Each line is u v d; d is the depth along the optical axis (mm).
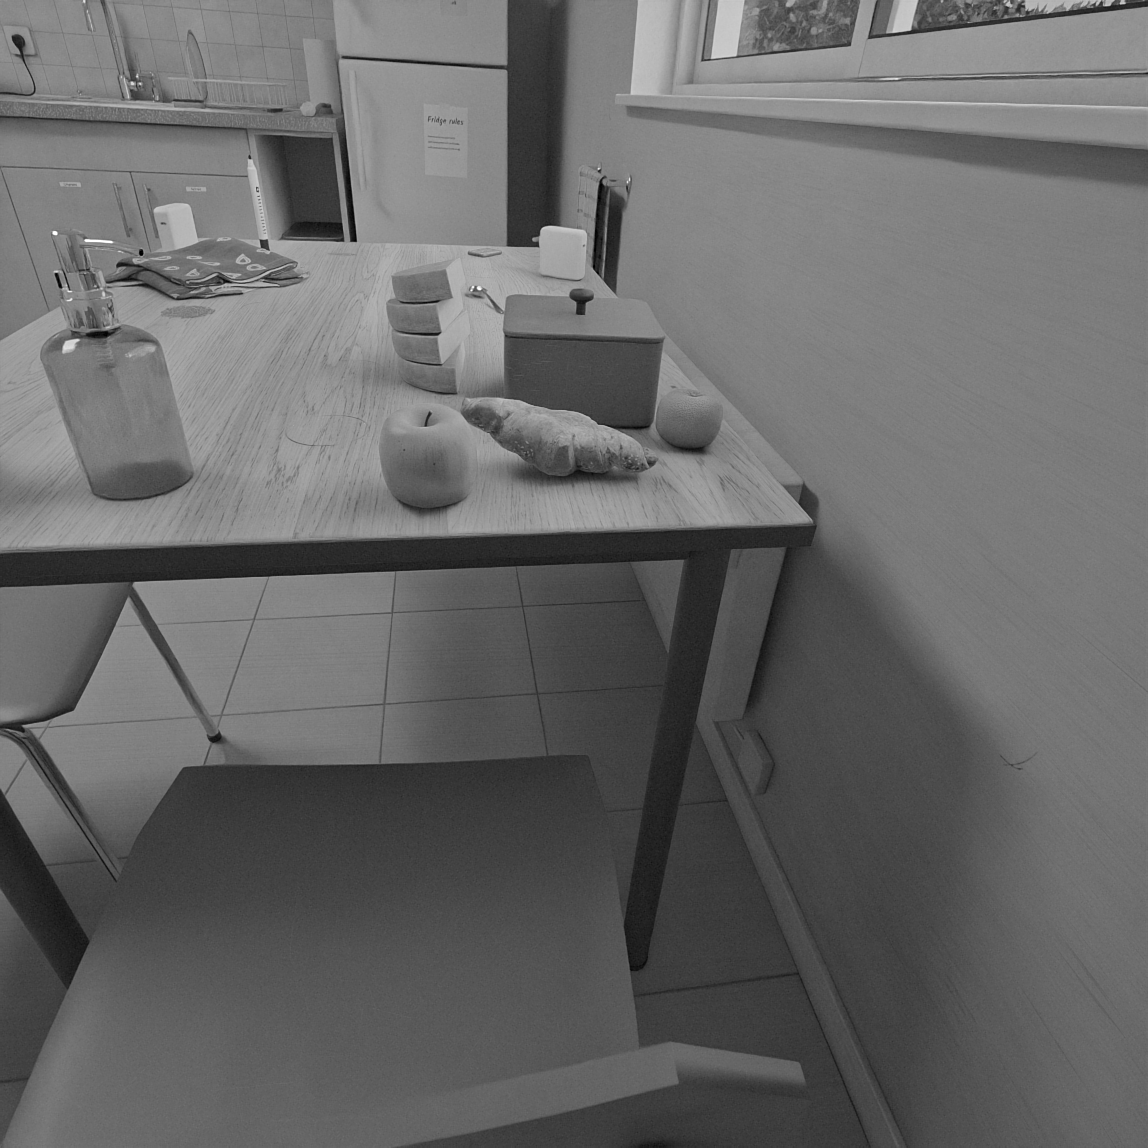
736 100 1045
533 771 718
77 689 797
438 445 518
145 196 2455
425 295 722
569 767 722
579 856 638
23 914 748
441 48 2347
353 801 679
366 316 1008
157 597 1667
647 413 701
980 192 624
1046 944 588
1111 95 607
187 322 939
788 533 572
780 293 1004
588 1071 171
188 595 1679
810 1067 917
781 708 1059
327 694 1431
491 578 1802
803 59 1187
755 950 1040
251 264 1144
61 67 2702
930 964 739
